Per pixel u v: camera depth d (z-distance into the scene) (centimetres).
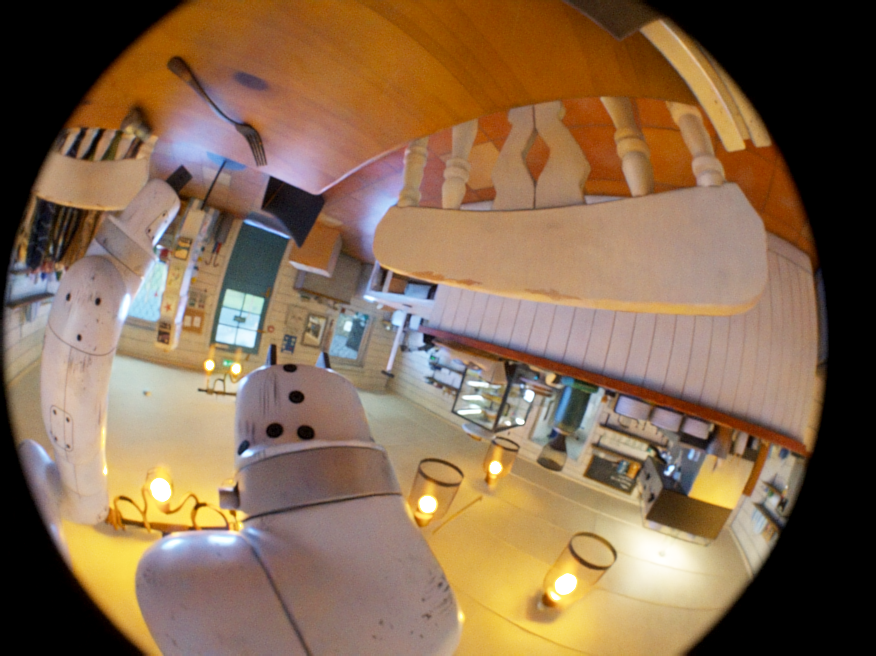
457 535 151.4
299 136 19.8
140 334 225.5
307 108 15.2
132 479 73.5
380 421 359.9
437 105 13.7
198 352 300.0
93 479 7.0
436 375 482.0
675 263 11.2
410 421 398.6
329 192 182.1
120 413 113.9
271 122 17.0
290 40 6.9
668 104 6.5
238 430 9.2
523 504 206.9
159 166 120.4
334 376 13.3
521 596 91.3
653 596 52.9
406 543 7.2
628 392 73.8
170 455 118.5
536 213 21.5
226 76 8.8
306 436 9.3
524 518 182.1
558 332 103.3
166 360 262.6
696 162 7.0
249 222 308.9
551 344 104.8
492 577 109.6
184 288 135.7
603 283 16.9
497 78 9.6
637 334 77.7
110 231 8.3
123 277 10.6
